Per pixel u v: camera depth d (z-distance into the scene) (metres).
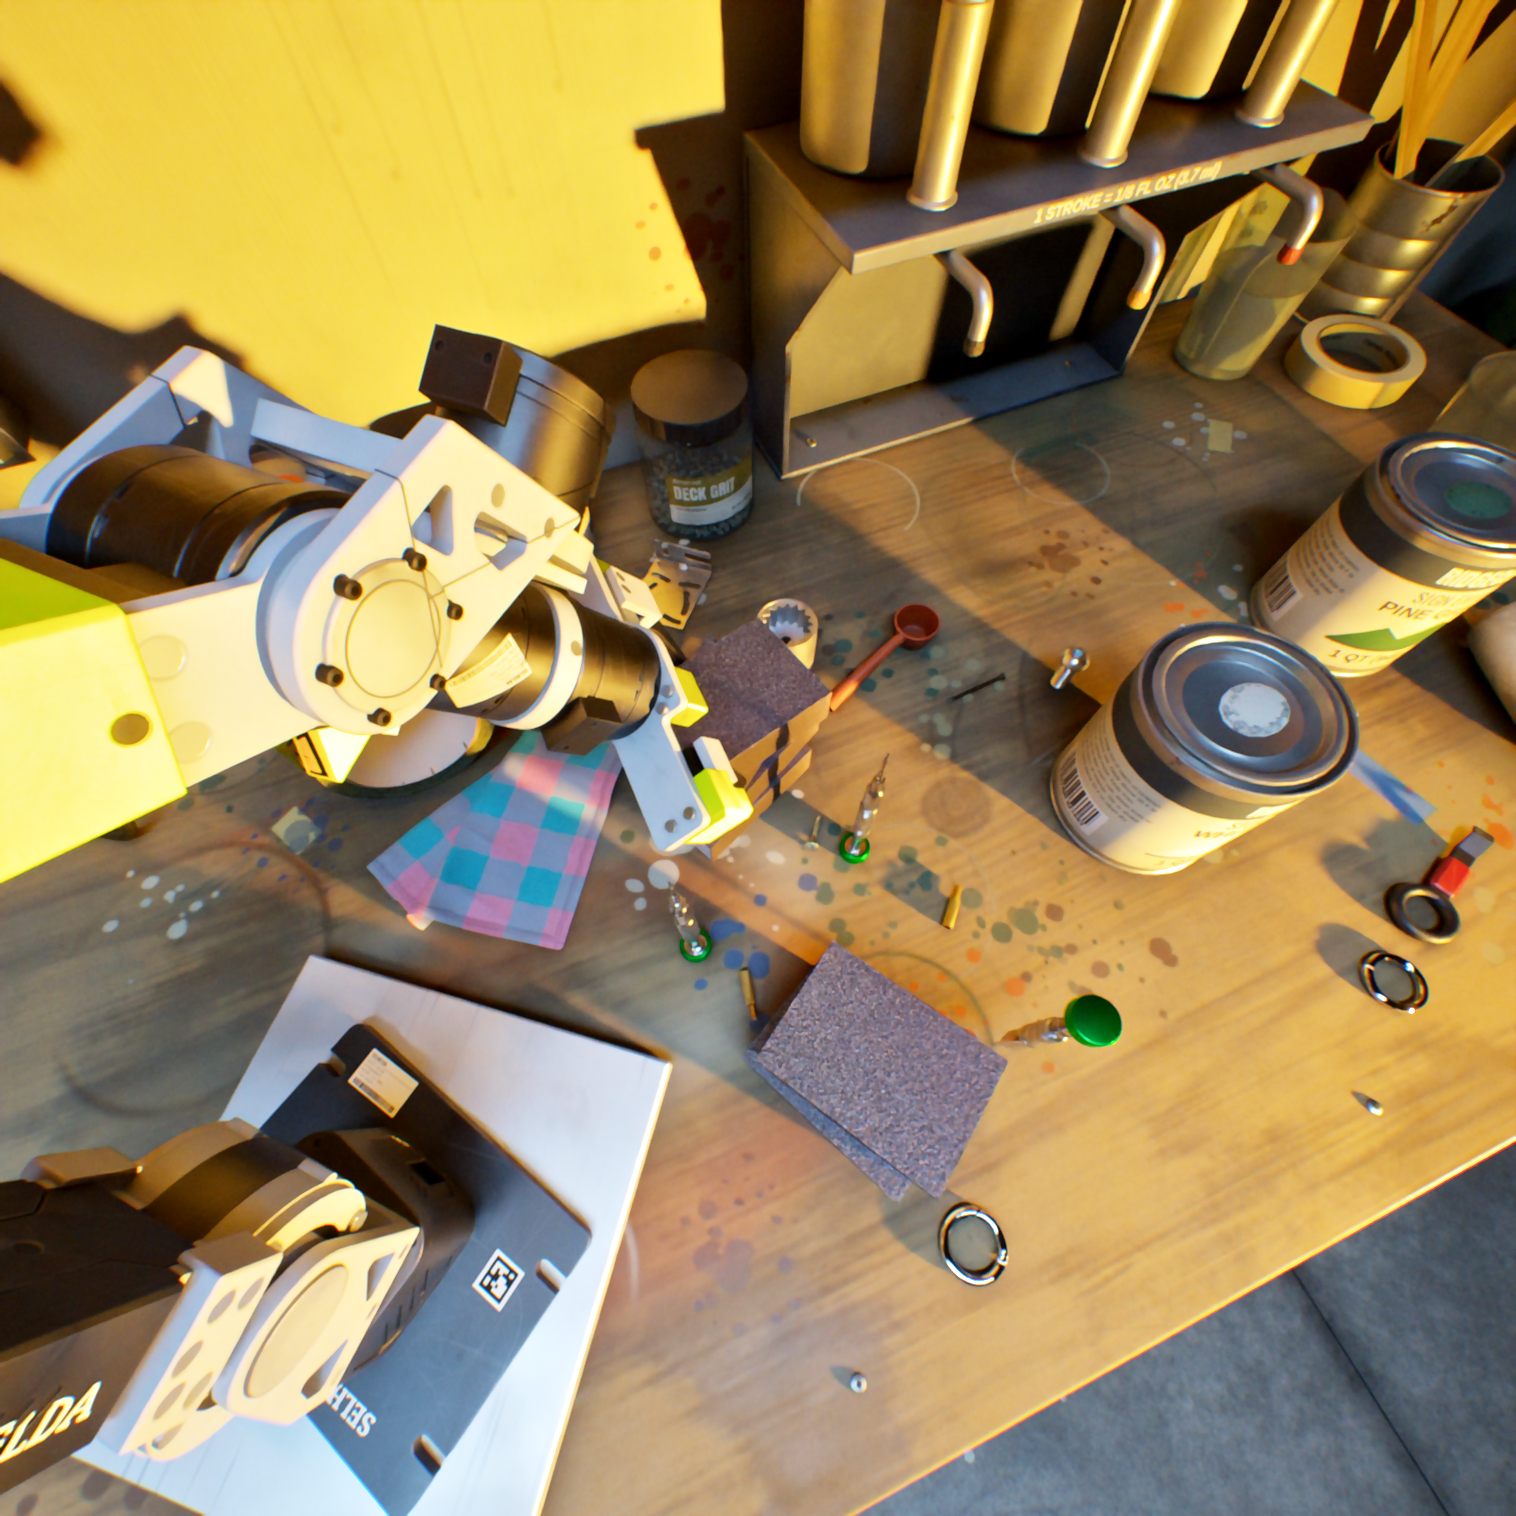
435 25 0.356
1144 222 0.396
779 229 0.440
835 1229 0.351
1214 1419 0.984
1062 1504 0.948
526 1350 0.319
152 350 0.424
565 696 0.250
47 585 0.109
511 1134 0.360
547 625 0.238
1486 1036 0.384
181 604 0.119
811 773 0.471
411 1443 0.299
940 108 0.347
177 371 0.160
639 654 0.281
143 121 0.346
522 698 0.240
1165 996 0.399
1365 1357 1.010
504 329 0.491
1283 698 0.349
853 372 0.615
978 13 0.316
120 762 0.116
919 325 0.600
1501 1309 1.032
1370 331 0.643
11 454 0.407
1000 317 0.626
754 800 0.433
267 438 0.178
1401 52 0.576
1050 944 0.414
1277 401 0.633
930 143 0.360
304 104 0.362
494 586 0.182
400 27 0.352
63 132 0.339
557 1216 0.336
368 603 0.143
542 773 0.464
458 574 0.167
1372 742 0.470
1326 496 0.577
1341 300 0.651
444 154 0.400
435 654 0.167
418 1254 0.283
